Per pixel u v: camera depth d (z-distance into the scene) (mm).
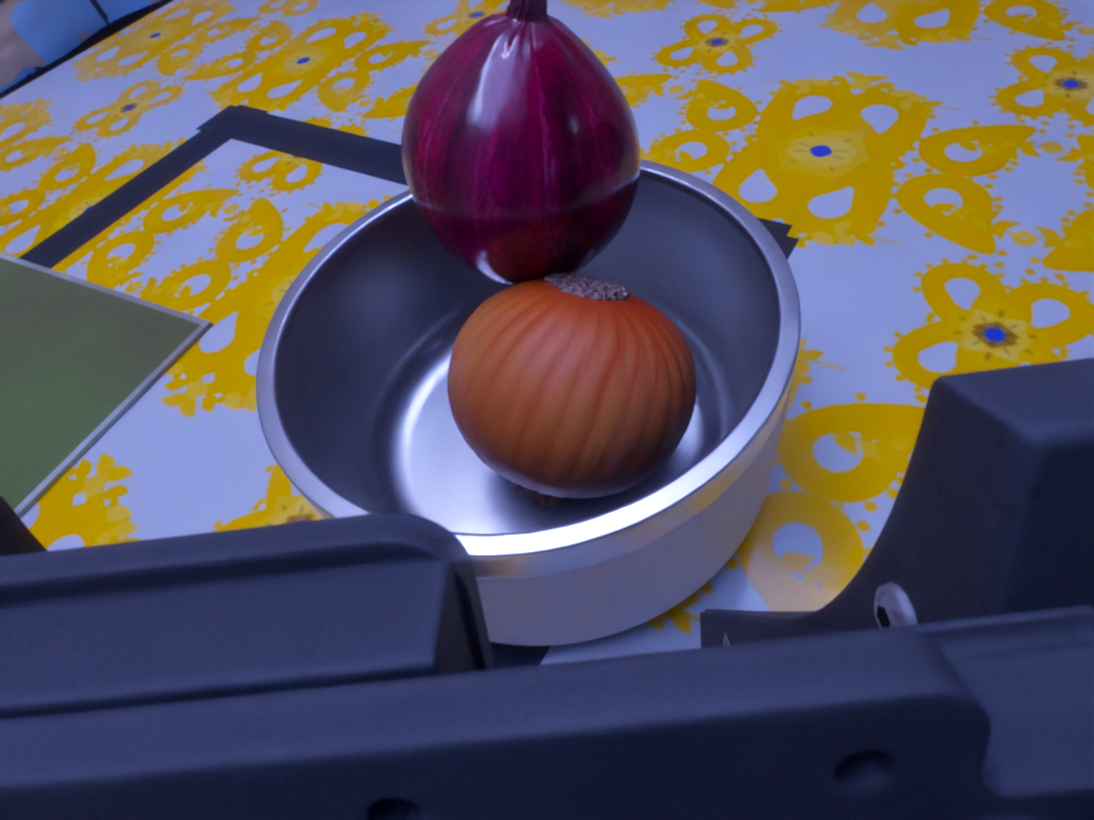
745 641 112
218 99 506
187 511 271
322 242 371
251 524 262
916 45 403
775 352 178
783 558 221
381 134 435
